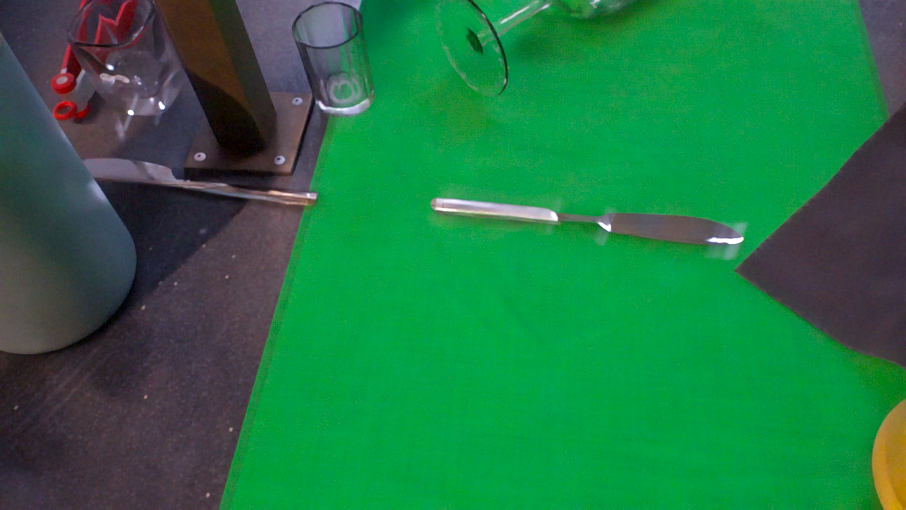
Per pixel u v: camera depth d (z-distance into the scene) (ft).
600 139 1.709
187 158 1.740
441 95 1.817
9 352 1.469
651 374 1.391
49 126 1.283
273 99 1.829
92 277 1.426
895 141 1.607
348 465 1.333
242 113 1.667
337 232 1.612
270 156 1.729
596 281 1.505
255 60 1.663
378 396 1.400
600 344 1.430
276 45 1.957
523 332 1.453
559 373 1.402
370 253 1.576
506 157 1.697
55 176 1.288
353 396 1.403
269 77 1.893
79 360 1.487
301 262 1.575
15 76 1.191
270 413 1.395
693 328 1.437
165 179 1.715
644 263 1.522
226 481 1.336
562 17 1.941
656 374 1.390
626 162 1.668
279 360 1.453
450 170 1.687
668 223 1.552
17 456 1.385
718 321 1.442
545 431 1.344
